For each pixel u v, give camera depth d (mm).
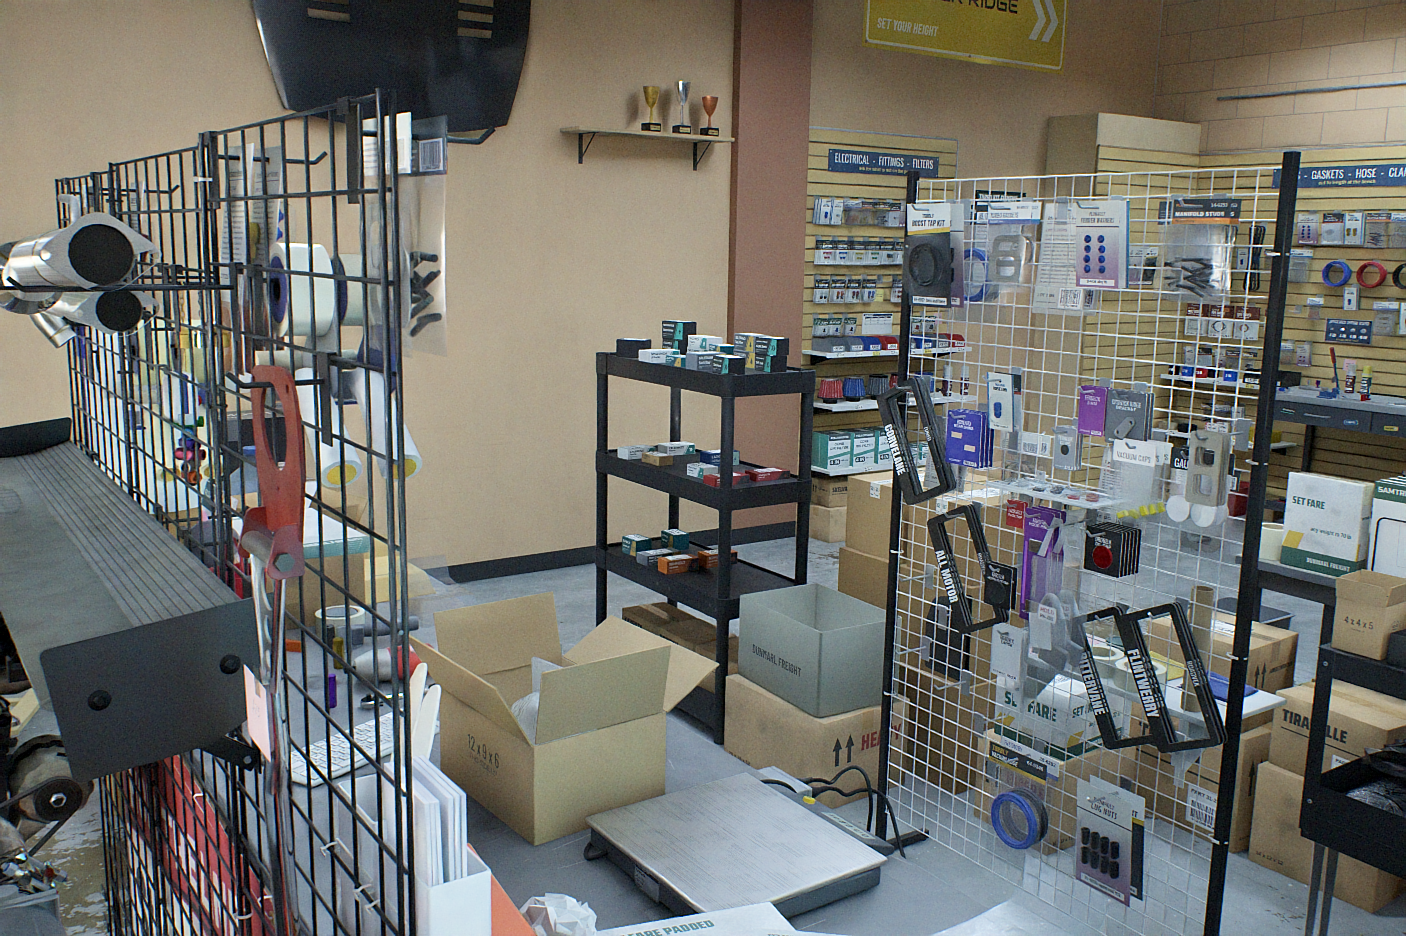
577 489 6634
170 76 5185
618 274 6566
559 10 6134
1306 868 3469
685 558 4661
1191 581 6647
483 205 6070
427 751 1263
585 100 6293
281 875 1260
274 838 1253
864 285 7494
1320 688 2821
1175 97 8699
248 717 1260
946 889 1660
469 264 6078
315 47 5407
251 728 1254
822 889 1591
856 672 3878
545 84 6154
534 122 6153
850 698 3883
